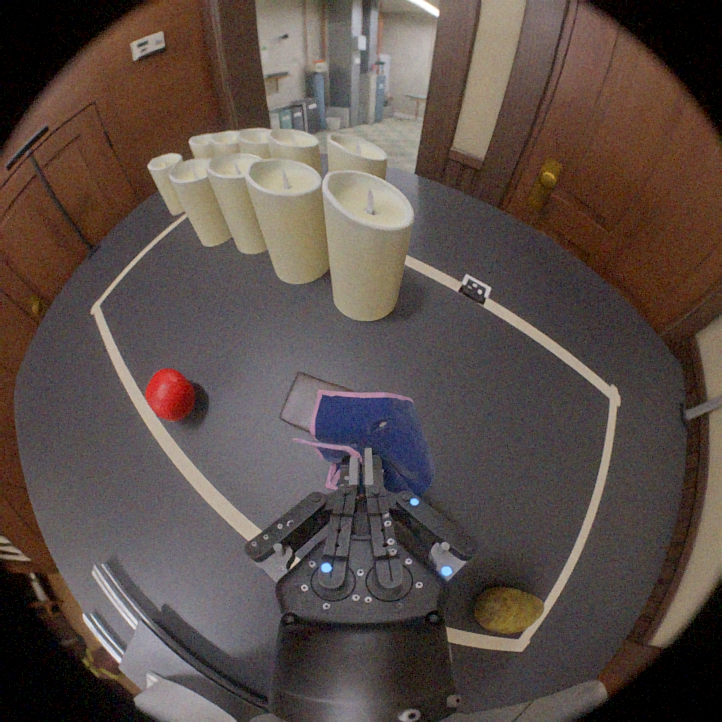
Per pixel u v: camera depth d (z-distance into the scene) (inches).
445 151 19.95
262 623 5.89
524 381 11.21
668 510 6.36
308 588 3.04
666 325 15.36
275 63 60.46
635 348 12.63
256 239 13.44
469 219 16.96
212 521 7.95
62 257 14.99
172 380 8.31
